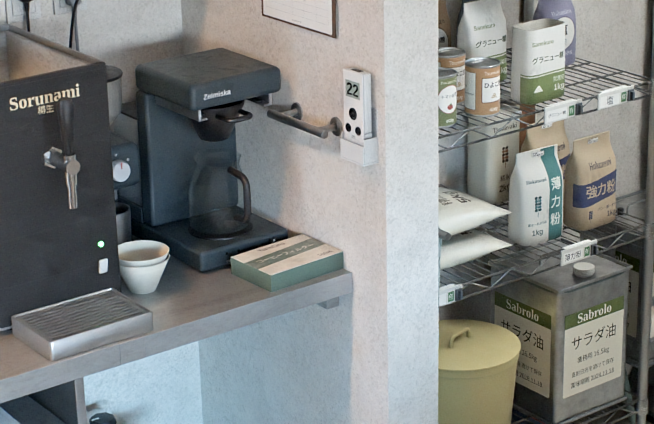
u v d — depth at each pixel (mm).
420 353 3218
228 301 3080
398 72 3004
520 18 4194
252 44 3295
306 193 3262
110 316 2942
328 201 3210
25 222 2919
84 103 2928
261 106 3319
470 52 3811
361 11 2998
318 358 3358
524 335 4035
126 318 2933
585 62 4373
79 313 2958
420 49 3021
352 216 3159
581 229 3952
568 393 4018
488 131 4066
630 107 4521
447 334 3976
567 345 3971
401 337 3177
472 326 4017
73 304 2993
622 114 4509
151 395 3686
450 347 3904
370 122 3028
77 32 3316
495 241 3823
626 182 4589
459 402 3848
